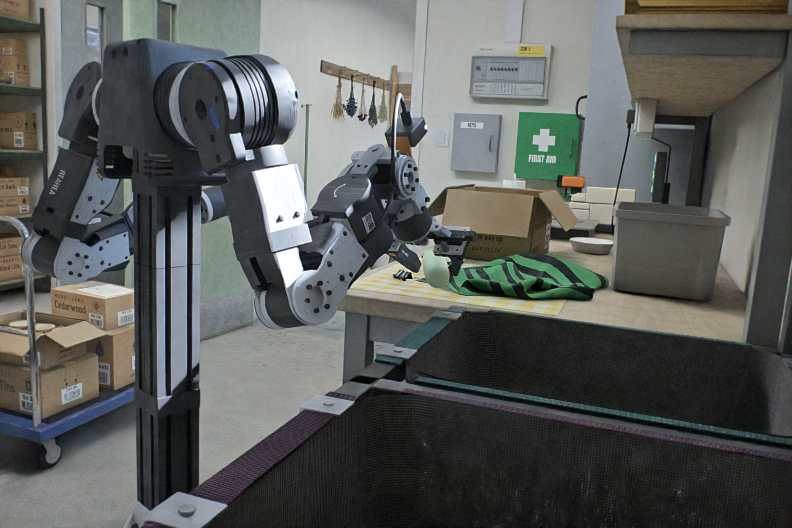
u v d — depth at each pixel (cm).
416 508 60.0
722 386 82.8
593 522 55.1
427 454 59.1
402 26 670.4
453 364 87.5
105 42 350.7
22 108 466.3
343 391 60.2
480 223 145.7
